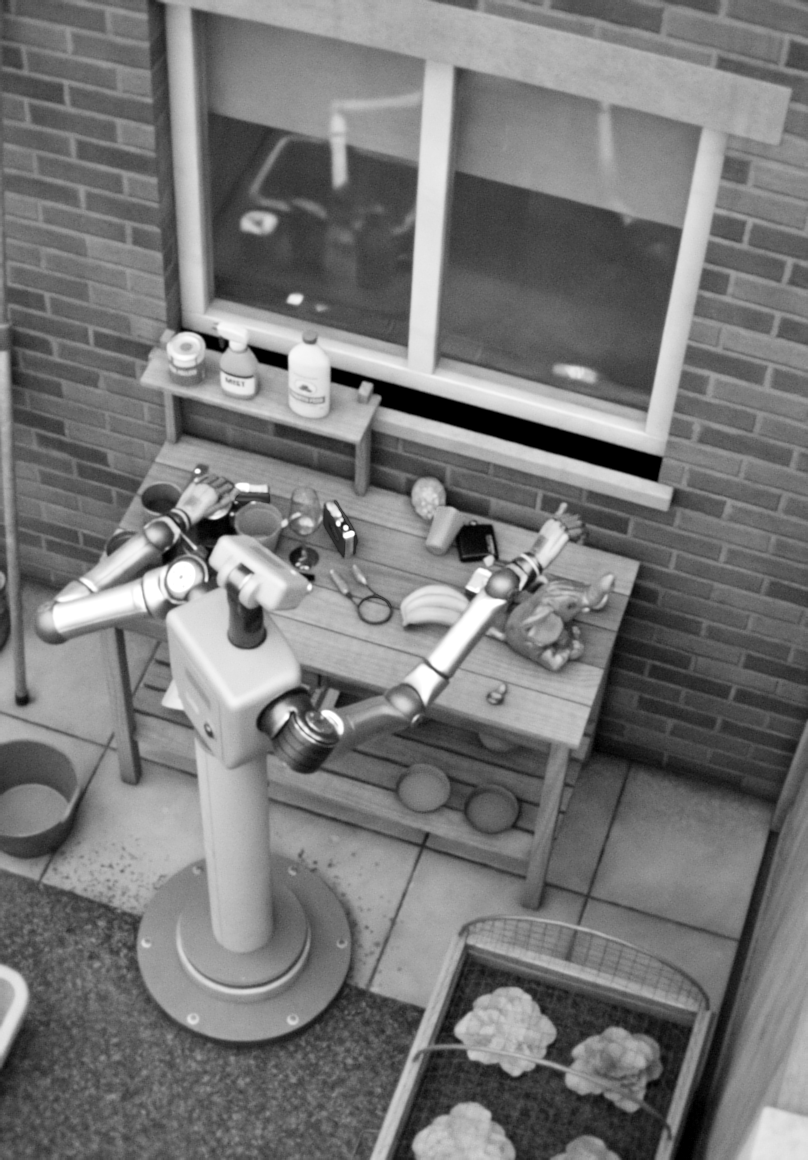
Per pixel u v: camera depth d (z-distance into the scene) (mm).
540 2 3566
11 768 5141
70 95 4120
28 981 4848
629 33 3557
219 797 4200
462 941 4372
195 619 3913
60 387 4903
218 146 5511
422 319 4430
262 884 4551
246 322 4645
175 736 5053
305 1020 4771
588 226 5740
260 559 3747
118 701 4905
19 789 5190
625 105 3685
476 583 4554
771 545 4509
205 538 4600
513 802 4962
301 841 5140
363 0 3687
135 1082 4695
